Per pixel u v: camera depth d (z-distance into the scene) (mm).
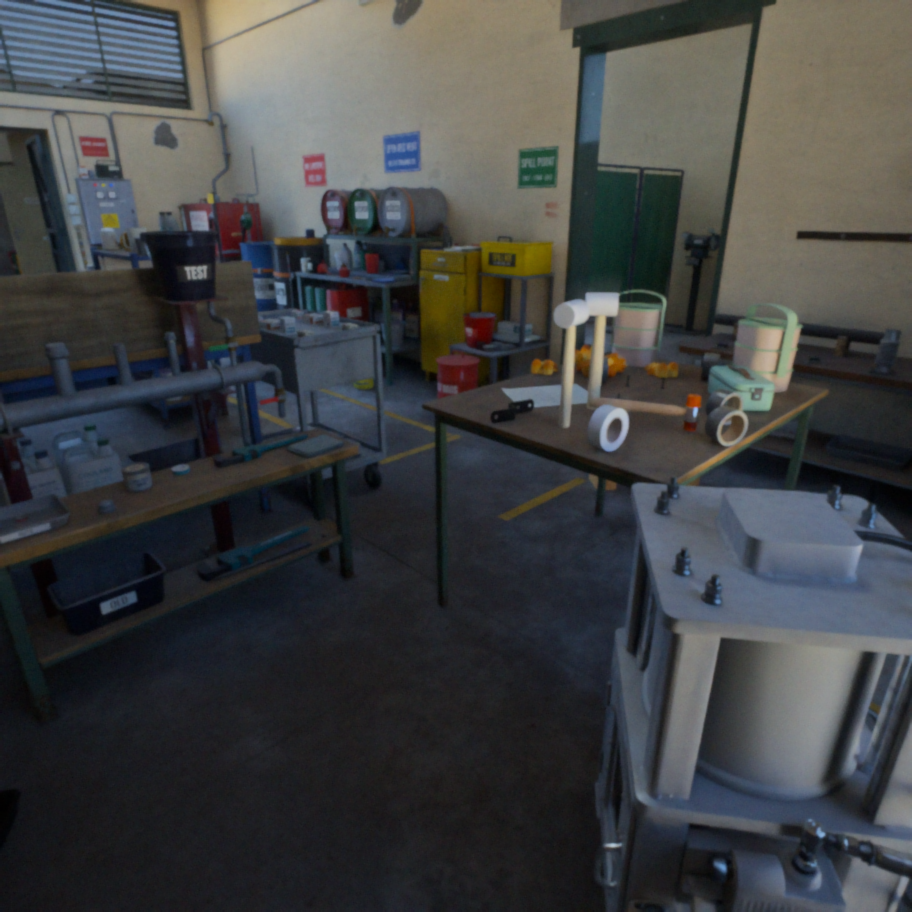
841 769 976
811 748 926
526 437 1660
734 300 3574
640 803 961
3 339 2010
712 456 1525
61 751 1646
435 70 4732
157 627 2133
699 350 3261
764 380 1853
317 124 5979
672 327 7411
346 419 4227
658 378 2221
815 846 896
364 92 5375
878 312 3083
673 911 1146
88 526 1656
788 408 1885
